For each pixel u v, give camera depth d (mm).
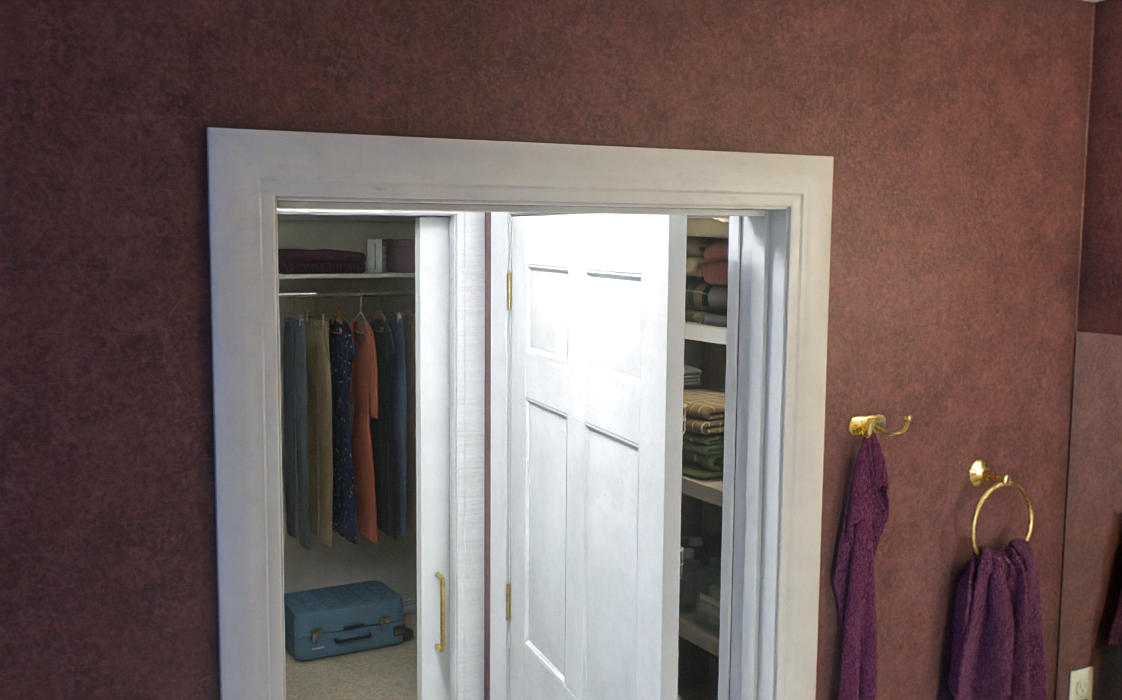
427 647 3102
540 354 2685
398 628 5554
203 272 1500
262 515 1556
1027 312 2226
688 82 1817
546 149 1697
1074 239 2268
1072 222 2260
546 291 2634
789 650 2015
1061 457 2313
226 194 1490
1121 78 2184
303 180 1538
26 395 1416
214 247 1492
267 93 1516
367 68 1575
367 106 1580
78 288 1432
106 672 1493
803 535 2000
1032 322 2235
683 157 1809
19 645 1441
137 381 1475
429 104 1621
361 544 5906
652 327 2099
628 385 2209
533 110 1697
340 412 5404
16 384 1410
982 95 2114
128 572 1493
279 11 1512
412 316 5522
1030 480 2277
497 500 2972
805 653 2029
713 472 2625
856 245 2010
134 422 1479
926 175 2070
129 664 1506
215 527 1540
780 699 2019
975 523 2121
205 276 1502
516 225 2820
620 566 2275
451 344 3022
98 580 1477
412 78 1606
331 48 1549
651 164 1783
